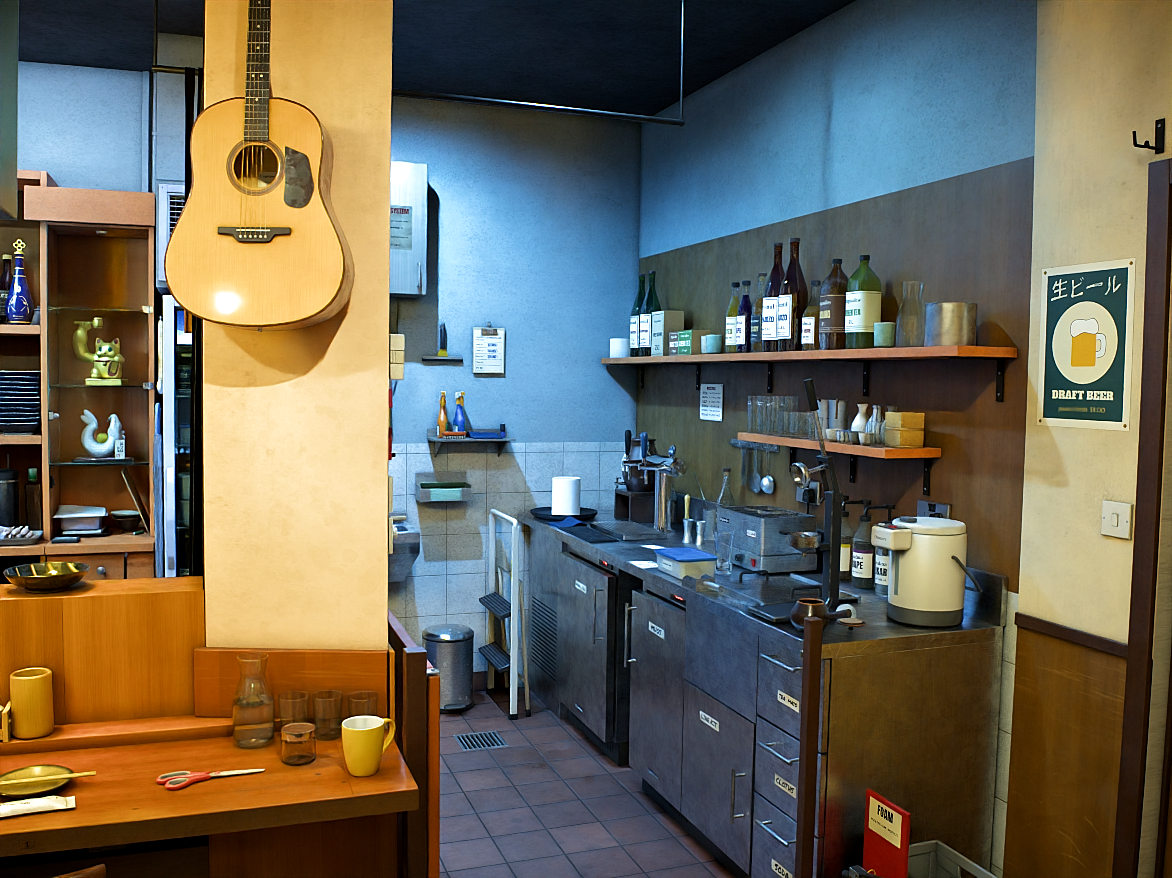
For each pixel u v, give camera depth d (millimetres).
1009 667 2796
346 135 2303
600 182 5132
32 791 1938
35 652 2237
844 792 2652
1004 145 2801
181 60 3892
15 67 2837
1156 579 2346
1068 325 2594
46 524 4058
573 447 5166
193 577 2503
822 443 2897
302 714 2353
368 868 2275
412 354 4855
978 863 2829
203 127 2146
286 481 2346
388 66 2296
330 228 2155
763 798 2899
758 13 3598
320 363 2332
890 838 2509
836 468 3587
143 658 2317
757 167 4090
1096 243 2507
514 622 4616
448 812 3632
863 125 3418
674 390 4839
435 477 4923
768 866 2870
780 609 2896
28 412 4042
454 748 4270
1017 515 2770
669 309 4886
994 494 2853
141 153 4389
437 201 4853
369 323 2329
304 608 2364
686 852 3347
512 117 4955
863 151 3420
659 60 4164
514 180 4977
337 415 2340
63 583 2275
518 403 5052
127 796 1954
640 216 5208
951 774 2773
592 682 4205
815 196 3698
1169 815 2392
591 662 4215
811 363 3733
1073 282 2577
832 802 2641
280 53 2289
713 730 3190
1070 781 2586
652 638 3631
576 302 5125
